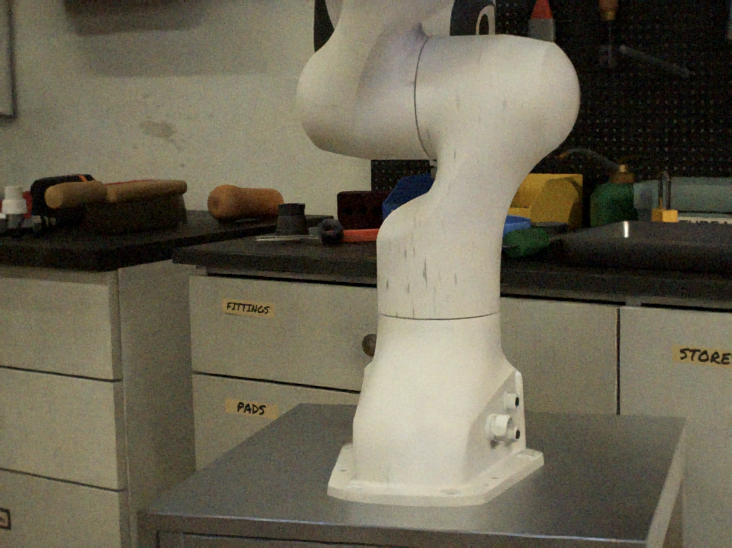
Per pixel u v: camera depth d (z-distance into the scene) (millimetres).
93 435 2016
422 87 1296
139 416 2026
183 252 1931
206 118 2511
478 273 1325
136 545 2034
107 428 1999
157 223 2206
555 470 1344
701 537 1577
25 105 2750
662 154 2031
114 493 2007
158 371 2052
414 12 1241
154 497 2059
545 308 1650
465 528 1177
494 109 1277
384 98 1304
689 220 1852
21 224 2116
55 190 2042
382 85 1298
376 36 1262
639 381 1596
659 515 1232
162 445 2067
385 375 1316
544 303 1650
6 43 2736
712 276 1566
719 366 1543
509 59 1279
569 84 1287
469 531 1170
